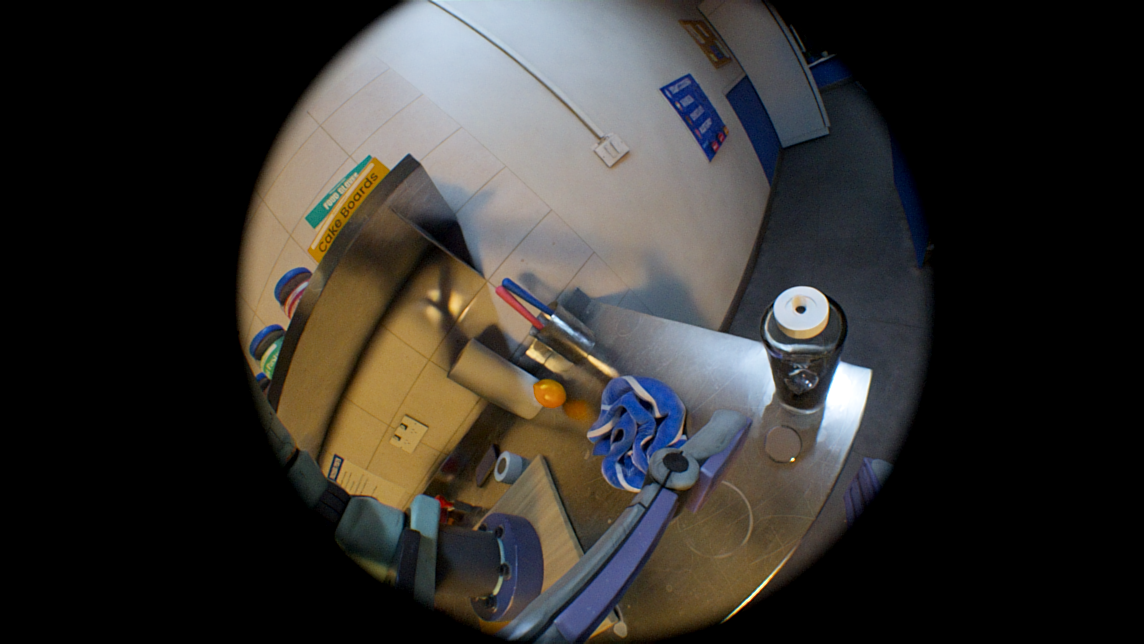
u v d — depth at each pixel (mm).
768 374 176
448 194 468
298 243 277
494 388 406
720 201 979
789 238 1075
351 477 350
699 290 942
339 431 350
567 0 465
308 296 152
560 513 214
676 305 876
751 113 1214
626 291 749
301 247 283
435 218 366
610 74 619
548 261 615
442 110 410
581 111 579
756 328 966
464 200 489
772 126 1486
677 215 831
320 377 227
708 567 87
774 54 860
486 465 419
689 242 879
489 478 393
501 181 525
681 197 835
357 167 210
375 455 404
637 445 204
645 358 338
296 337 143
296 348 143
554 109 554
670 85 754
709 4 775
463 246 505
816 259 844
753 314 1030
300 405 176
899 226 431
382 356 426
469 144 467
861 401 87
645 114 712
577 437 319
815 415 115
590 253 671
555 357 582
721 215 989
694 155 861
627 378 271
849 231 709
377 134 340
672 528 135
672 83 759
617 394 291
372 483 387
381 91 306
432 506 163
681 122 810
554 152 578
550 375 533
